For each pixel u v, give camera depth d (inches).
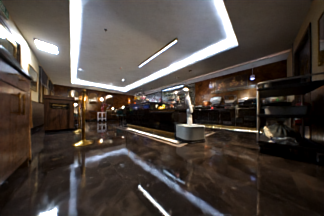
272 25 78.61
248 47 104.63
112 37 103.00
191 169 35.26
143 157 44.86
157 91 306.10
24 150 33.73
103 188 26.19
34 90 113.92
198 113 178.70
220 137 83.57
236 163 39.63
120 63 156.17
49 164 38.48
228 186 27.03
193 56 136.66
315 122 57.48
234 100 150.18
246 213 19.70
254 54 116.87
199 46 116.39
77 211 20.01
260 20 74.44
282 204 21.68
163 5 72.48
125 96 358.92
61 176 31.15
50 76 187.74
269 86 49.51
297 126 90.58
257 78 144.19
